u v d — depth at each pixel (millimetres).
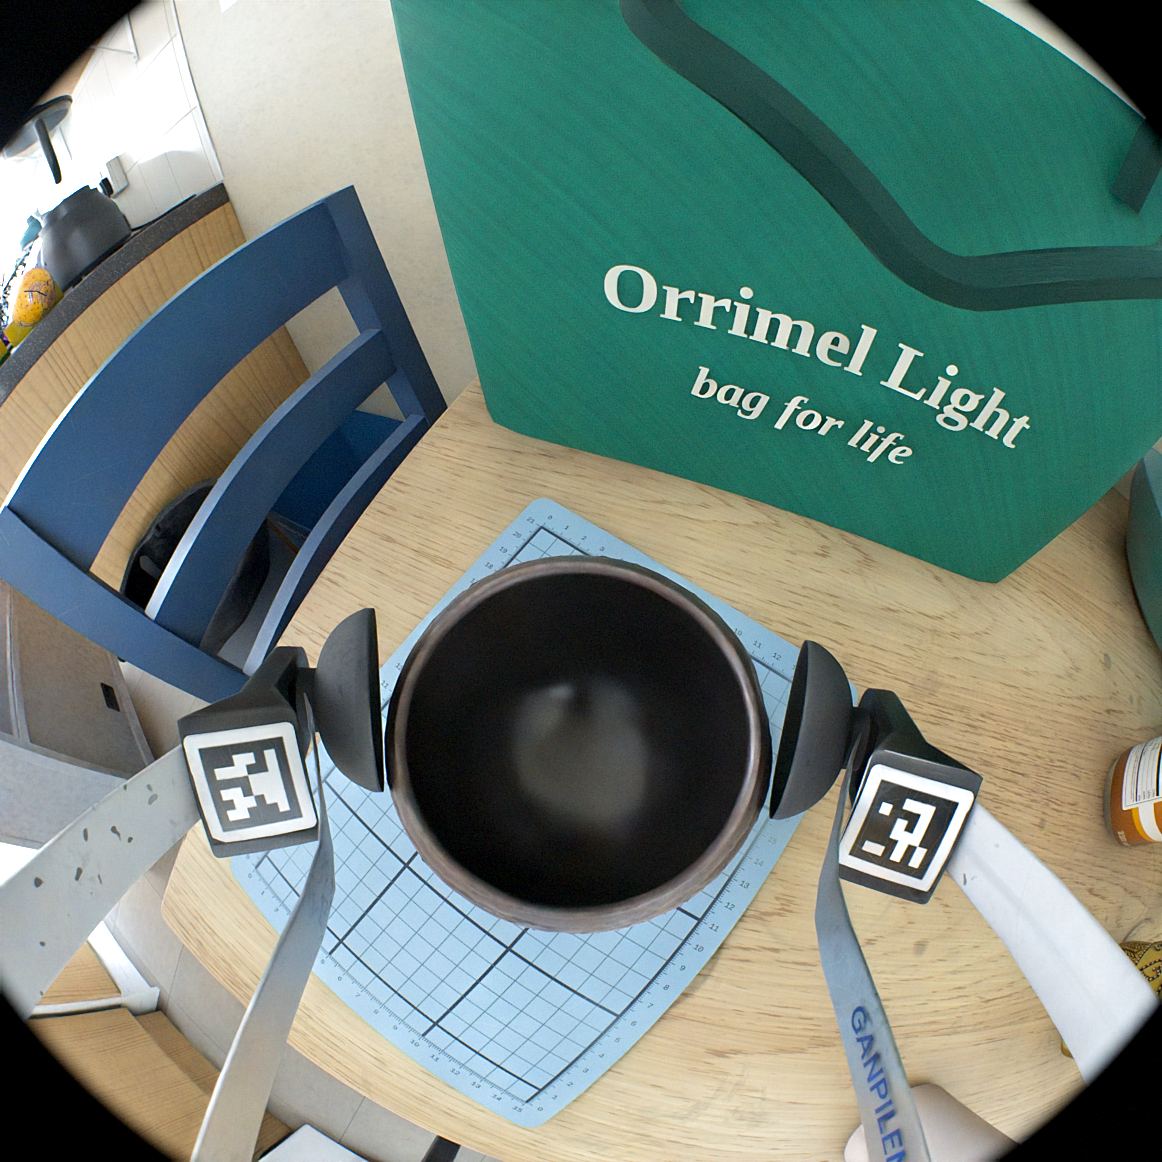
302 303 271
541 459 234
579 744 144
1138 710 135
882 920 119
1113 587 183
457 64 76
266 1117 288
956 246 78
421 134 107
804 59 53
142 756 686
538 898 88
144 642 200
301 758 56
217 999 484
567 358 184
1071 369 81
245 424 635
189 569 237
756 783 78
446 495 225
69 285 257
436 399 443
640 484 225
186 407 216
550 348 182
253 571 437
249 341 245
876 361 127
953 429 130
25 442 244
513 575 100
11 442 220
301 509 808
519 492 224
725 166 92
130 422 174
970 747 150
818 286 115
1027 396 101
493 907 69
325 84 227
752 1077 89
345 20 154
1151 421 67
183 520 502
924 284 55
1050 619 177
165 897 116
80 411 134
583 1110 86
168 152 283
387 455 412
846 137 68
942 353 110
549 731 145
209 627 386
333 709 70
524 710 145
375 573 204
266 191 369
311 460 790
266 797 51
